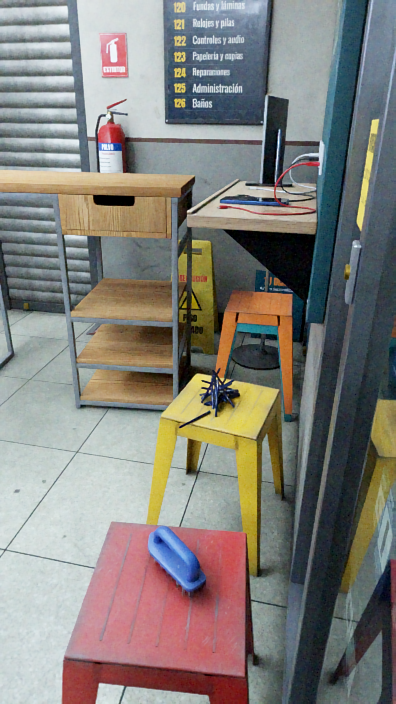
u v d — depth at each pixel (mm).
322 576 737
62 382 2417
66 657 729
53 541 1495
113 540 933
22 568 1403
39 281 3223
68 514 1600
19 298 3310
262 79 2406
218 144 2594
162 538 849
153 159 2702
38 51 2610
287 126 2485
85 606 804
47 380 2433
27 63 2651
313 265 988
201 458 1880
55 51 2592
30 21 2559
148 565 881
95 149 2749
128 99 2597
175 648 742
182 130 2604
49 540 1499
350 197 867
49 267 3159
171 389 2239
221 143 2589
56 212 1816
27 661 1161
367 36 763
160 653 734
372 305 545
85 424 2081
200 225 1003
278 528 1558
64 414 2150
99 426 2069
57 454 1889
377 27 755
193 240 2650
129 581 849
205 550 914
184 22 2375
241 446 1271
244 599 820
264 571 1406
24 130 2809
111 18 2452
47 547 1474
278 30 2318
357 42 813
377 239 514
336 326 974
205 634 763
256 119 2488
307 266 1057
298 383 2443
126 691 1103
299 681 856
